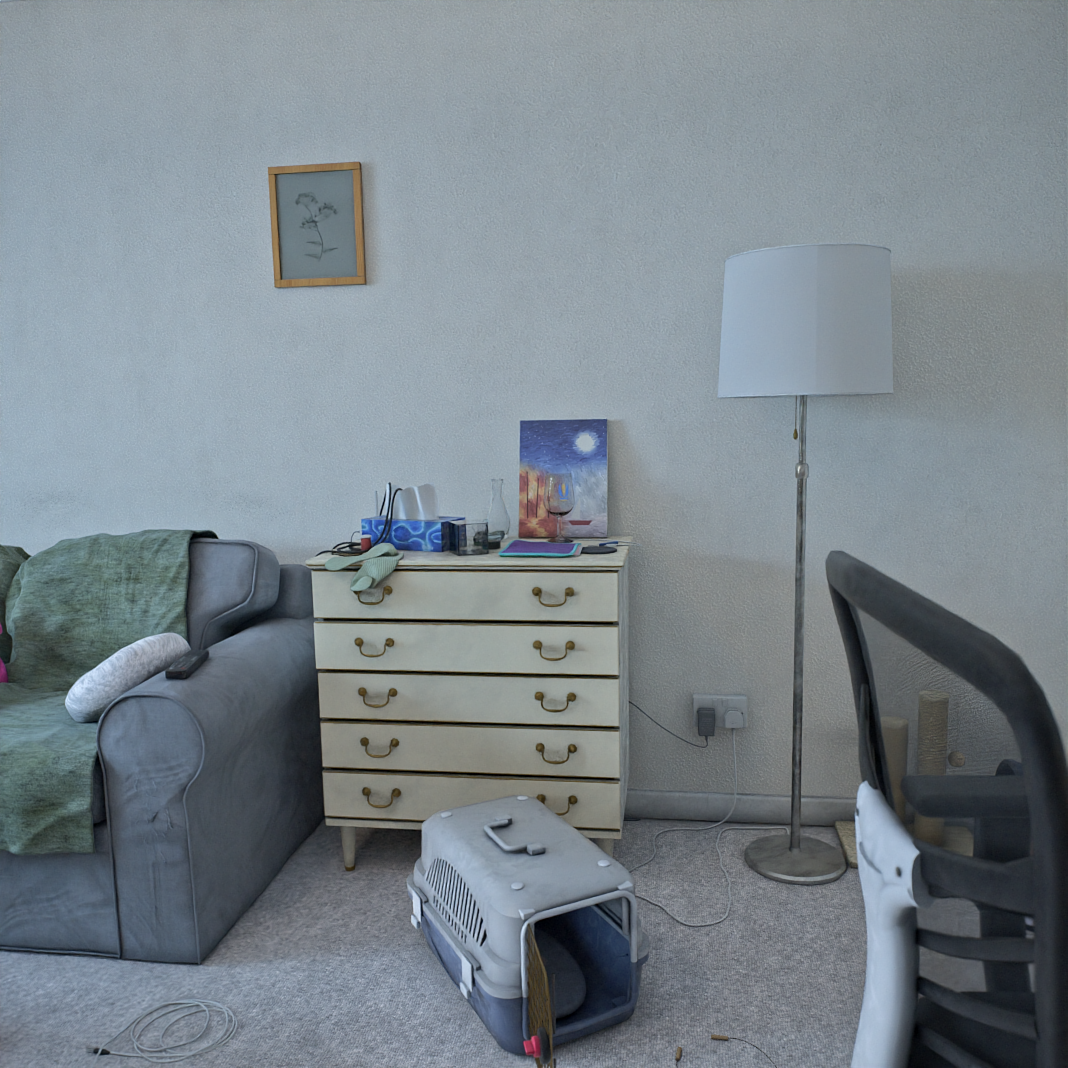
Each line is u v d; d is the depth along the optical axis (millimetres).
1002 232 2372
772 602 2579
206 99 2622
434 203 2569
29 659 2437
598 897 1714
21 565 2568
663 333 2526
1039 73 2312
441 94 2528
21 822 1965
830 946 2038
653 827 2635
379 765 2318
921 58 2346
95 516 2841
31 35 2671
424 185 2566
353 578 2238
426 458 2667
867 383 2086
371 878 2377
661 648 2641
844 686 2581
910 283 2419
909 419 2464
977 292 2399
